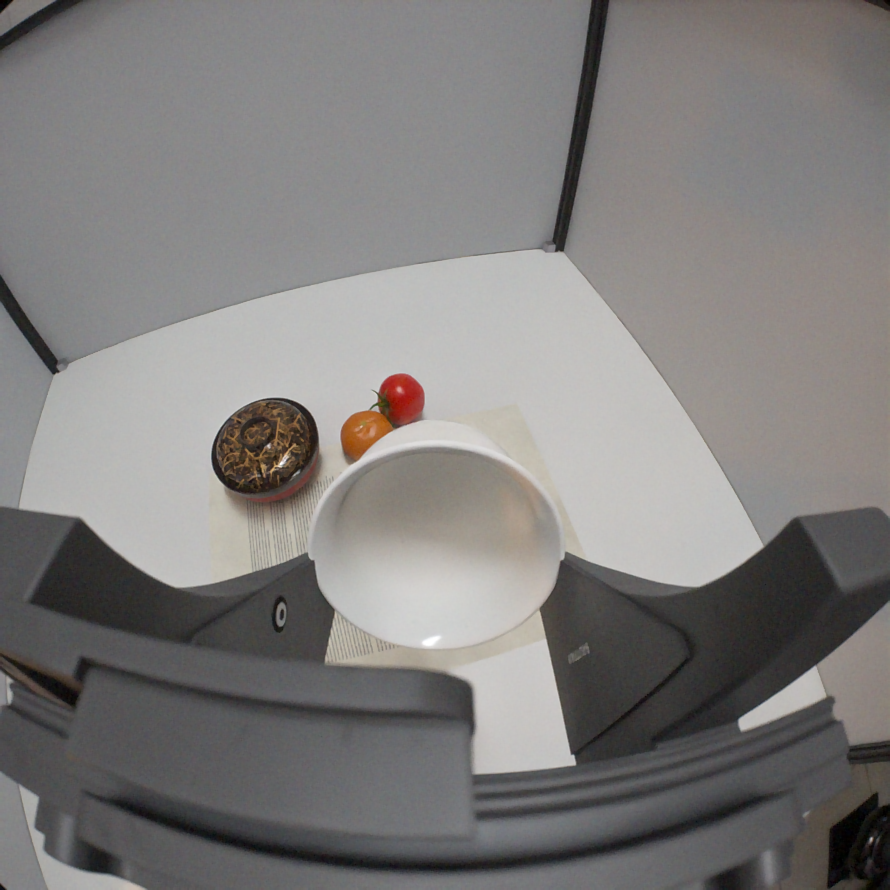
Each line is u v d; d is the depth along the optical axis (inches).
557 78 20.16
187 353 25.17
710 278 18.45
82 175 15.69
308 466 18.17
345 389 23.48
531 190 27.21
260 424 18.34
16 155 12.07
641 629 2.69
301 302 27.68
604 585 3.44
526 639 16.60
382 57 17.17
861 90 6.42
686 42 12.56
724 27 10.14
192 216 21.33
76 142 13.92
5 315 18.43
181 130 16.70
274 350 25.15
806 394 14.59
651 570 18.17
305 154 20.90
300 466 18.06
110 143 15.17
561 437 22.03
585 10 16.07
